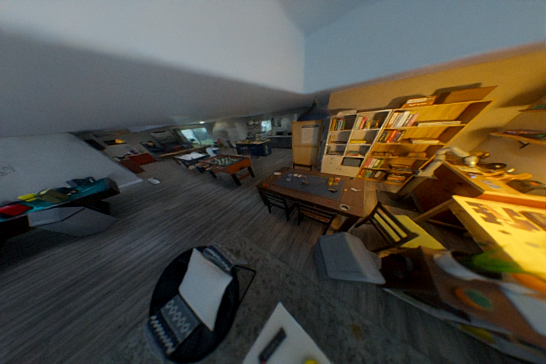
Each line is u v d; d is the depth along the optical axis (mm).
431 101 1446
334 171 2907
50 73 183
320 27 425
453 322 811
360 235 1514
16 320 1122
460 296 545
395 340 807
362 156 2366
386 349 780
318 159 3583
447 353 751
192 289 807
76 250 1778
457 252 638
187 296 821
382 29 371
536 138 1020
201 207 2408
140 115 667
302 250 1423
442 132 1763
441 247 979
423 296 765
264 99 627
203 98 451
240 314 991
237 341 870
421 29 341
